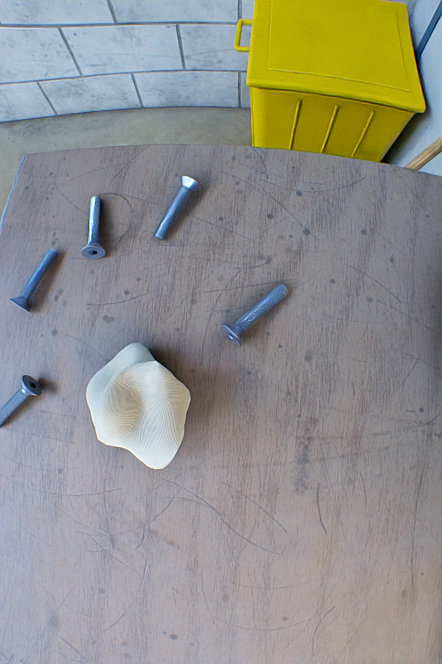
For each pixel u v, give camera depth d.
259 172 0.343
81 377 0.309
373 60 0.749
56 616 0.270
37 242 0.330
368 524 0.290
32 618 0.269
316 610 0.276
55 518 0.287
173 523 0.289
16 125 1.392
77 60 1.098
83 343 0.314
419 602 0.275
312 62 0.741
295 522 0.290
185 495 0.294
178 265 0.326
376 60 0.749
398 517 0.291
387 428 0.304
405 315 0.320
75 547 0.283
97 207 0.324
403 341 0.317
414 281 0.326
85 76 1.182
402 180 0.345
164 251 0.328
